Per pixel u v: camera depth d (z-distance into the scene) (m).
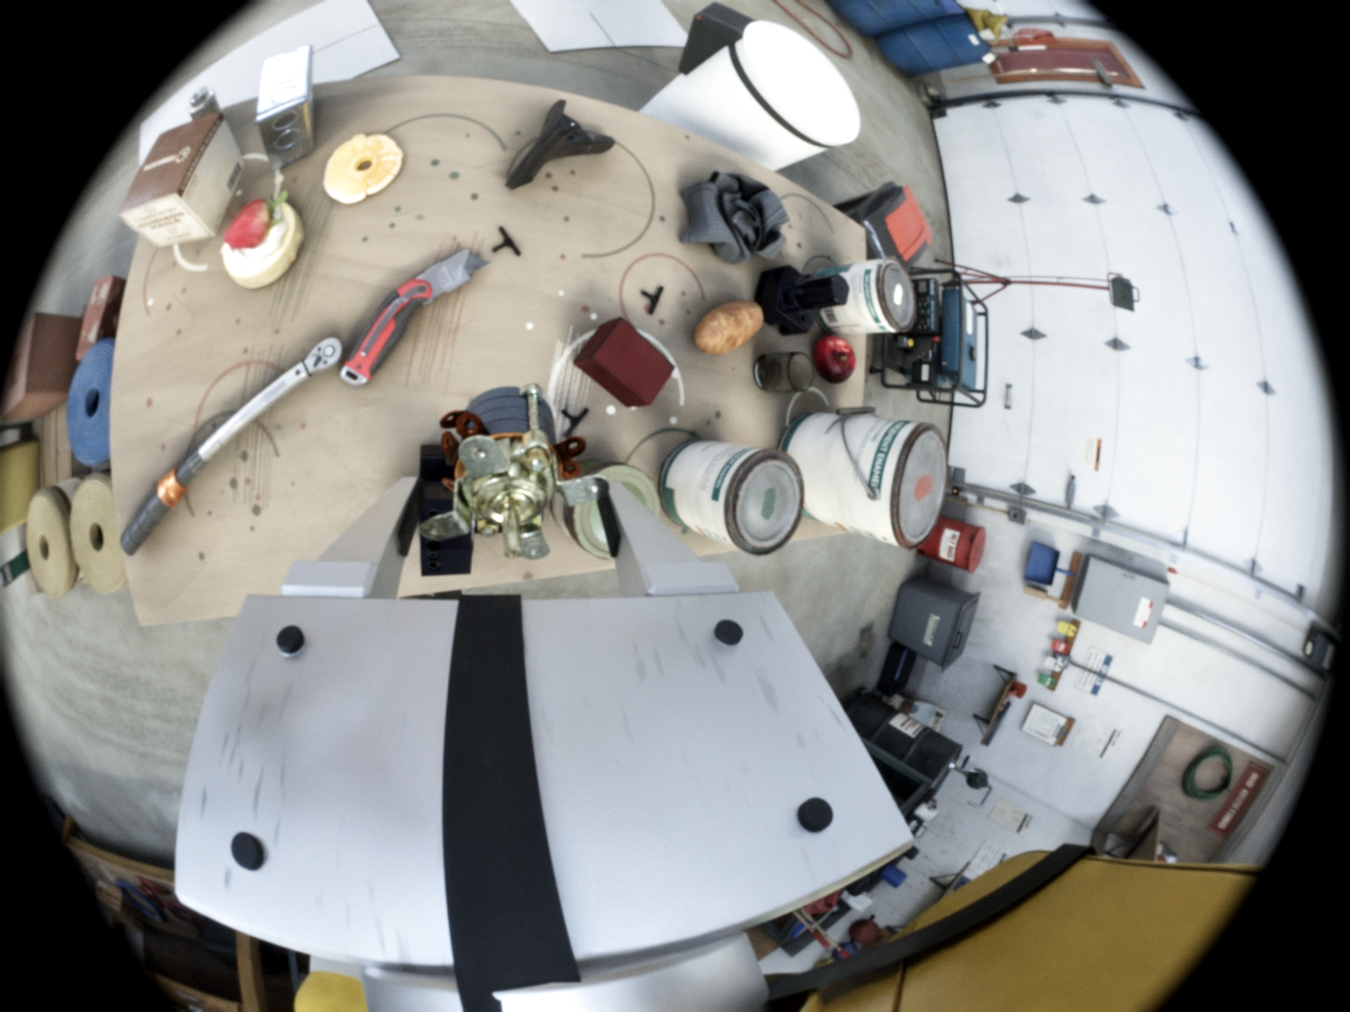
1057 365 1.713
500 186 0.295
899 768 1.787
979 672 2.409
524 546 0.150
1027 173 1.369
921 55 1.183
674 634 0.084
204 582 0.232
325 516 0.301
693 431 0.490
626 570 0.124
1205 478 0.927
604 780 0.057
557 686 0.069
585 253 0.364
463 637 0.068
